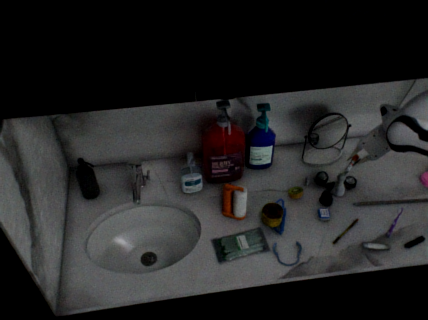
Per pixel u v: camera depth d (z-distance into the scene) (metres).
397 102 1.936
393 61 1.304
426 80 1.869
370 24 1.201
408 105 1.342
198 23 1.121
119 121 1.782
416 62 1.320
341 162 1.961
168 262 1.846
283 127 1.943
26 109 1.236
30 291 1.333
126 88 1.232
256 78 1.273
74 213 1.786
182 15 1.100
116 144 1.870
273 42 1.195
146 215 1.887
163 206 1.859
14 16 1.044
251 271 1.628
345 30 1.202
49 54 1.125
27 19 1.053
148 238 1.904
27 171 1.386
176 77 1.230
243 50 1.198
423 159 1.975
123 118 1.774
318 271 1.630
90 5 1.049
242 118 1.868
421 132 1.206
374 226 1.754
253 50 1.203
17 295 1.232
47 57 1.130
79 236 1.719
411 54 1.296
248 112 1.849
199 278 1.610
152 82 1.230
